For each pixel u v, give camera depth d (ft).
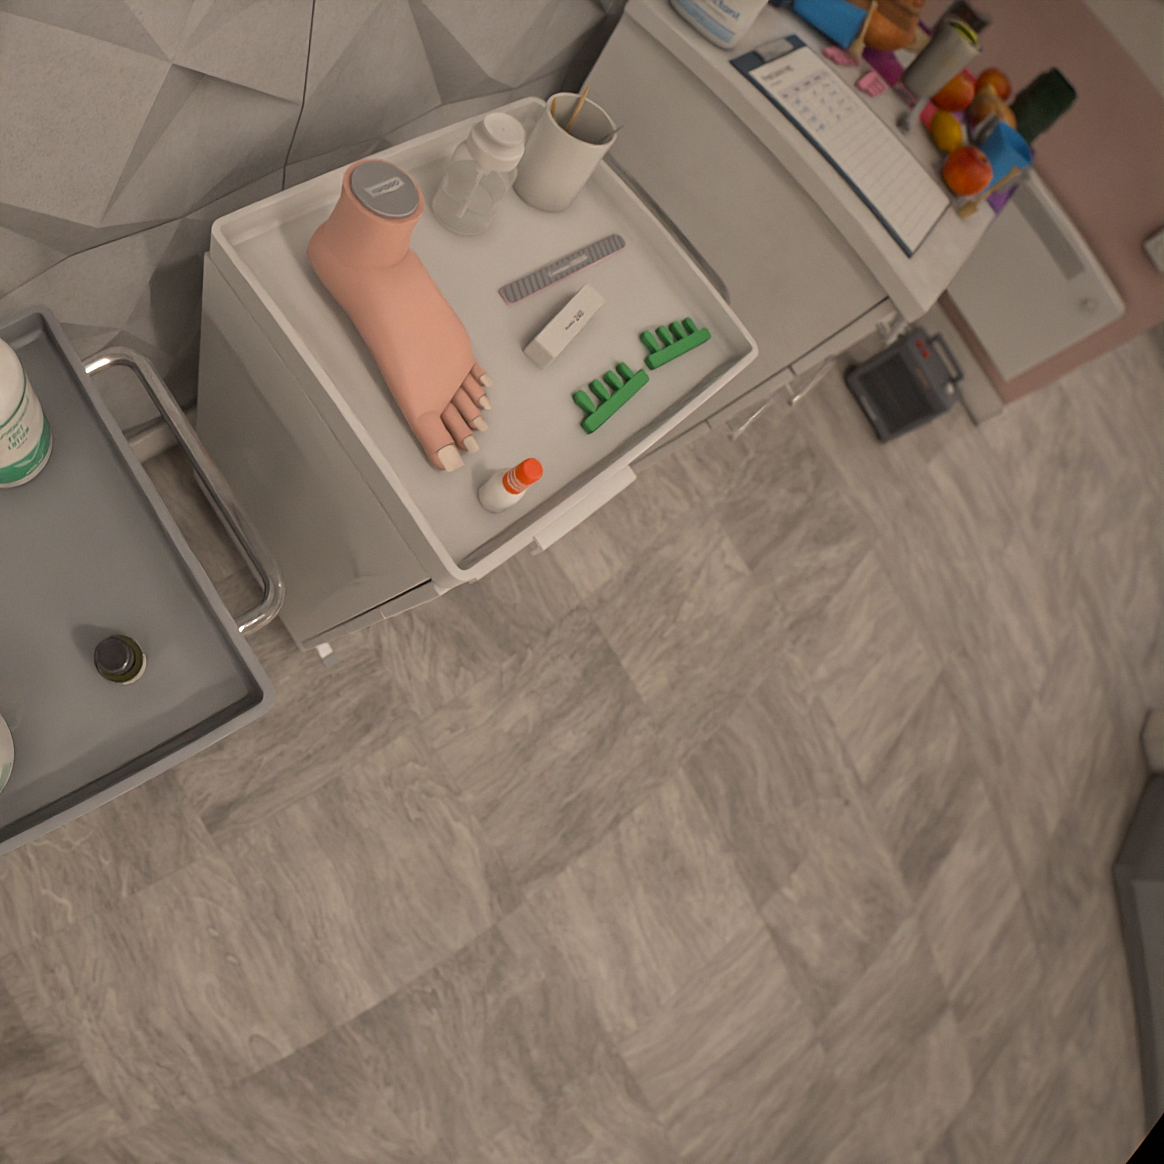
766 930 3.295
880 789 3.579
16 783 1.499
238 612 4.124
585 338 1.930
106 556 1.691
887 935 3.151
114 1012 3.279
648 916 3.409
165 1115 3.038
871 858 3.395
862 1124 2.551
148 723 1.555
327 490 2.102
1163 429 4.797
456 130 2.088
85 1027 3.239
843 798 3.584
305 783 3.776
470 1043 3.178
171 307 3.042
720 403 2.918
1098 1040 2.173
